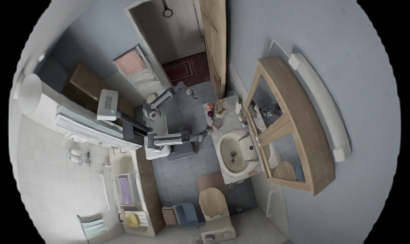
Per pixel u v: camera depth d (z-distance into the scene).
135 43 1.300
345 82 0.185
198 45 2.830
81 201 0.857
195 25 2.228
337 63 0.191
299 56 0.341
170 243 1.115
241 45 0.876
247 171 1.223
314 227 0.344
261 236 0.882
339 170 0.257
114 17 0.790
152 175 2.094
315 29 0.207
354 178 0.163
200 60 2.952
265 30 0.497
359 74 0.113
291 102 0.405
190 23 2.148
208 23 1.007
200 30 2.393
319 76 0.301
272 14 0.369
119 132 1.321
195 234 1.338
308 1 0.143
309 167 0.319
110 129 1.162
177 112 2.530
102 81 1.607
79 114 0.723
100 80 1.551
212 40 1.189
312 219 0.387
